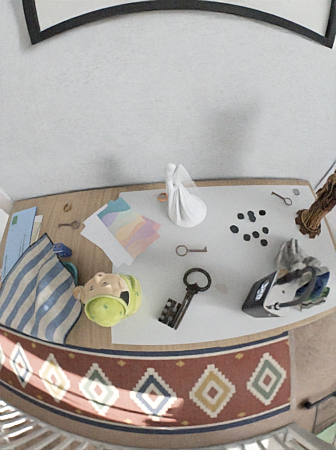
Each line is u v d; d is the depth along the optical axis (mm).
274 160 433
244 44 189
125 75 236
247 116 322
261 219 415
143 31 170
